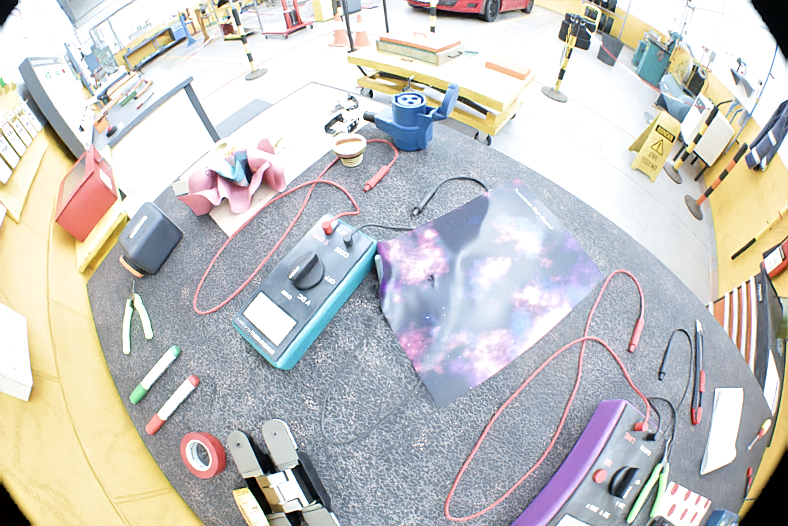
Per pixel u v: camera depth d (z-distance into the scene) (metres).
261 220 0.395
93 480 0.105
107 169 0.489
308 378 0.286
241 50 3.370
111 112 0.947
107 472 0.138
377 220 0.382
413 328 0.308
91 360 0.275
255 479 0.218
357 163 0.432
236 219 0.399
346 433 0.256
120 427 0.232
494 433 0.244
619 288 0.309
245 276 0.352
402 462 0.237
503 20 3.658
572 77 2.416
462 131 1.815
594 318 0.294
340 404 0.272
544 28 3.648
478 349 0.291
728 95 0.859
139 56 4.998
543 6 5.102
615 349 0.269
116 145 0.766
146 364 0.289
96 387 0.244
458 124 1.857
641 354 0.258
